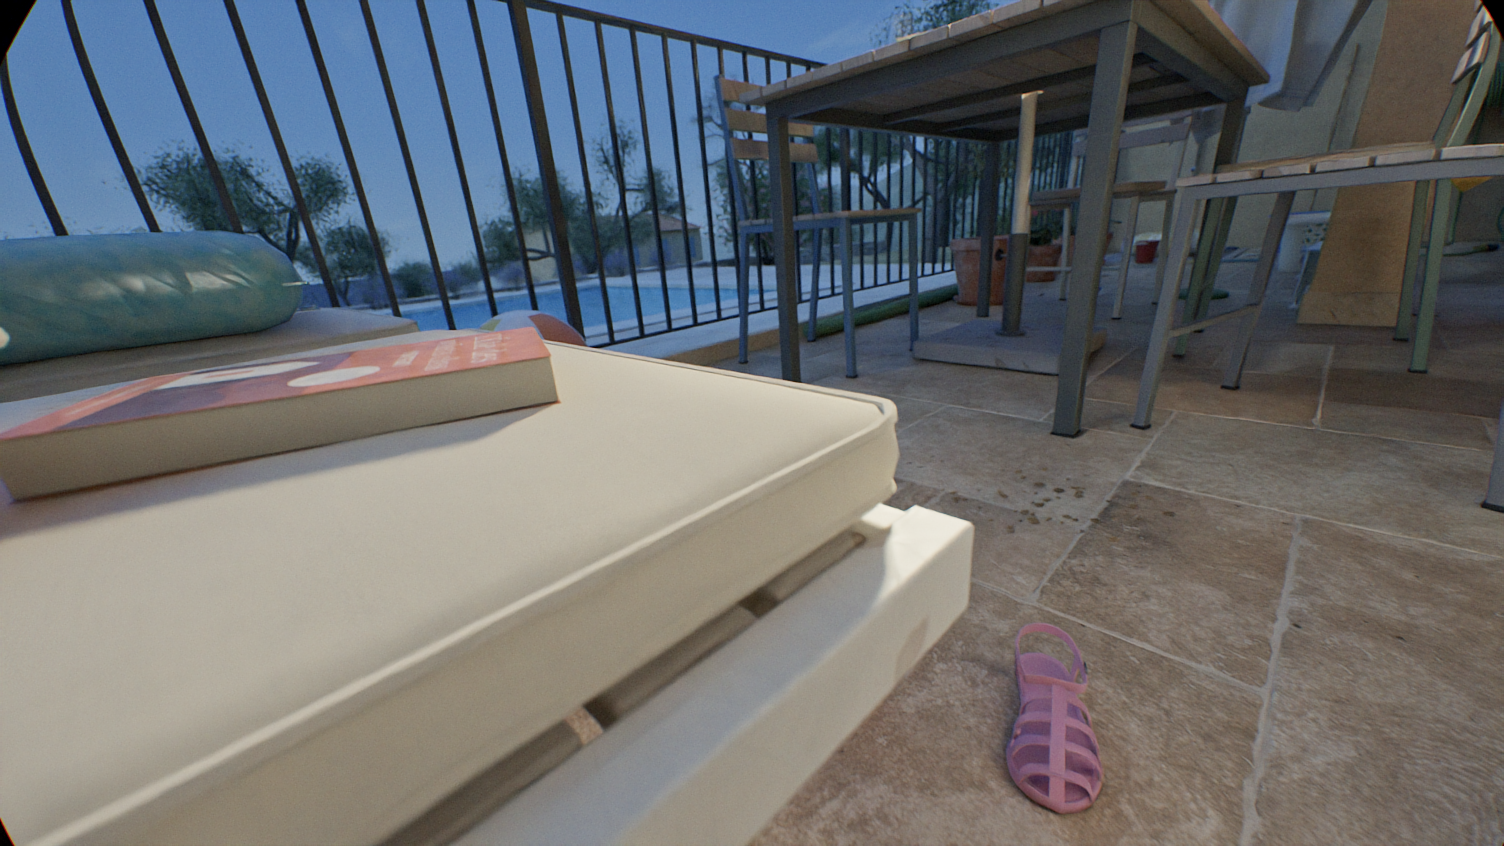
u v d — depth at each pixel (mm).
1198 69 1204
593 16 1440
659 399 244
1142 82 1453
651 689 164
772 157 1378
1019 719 457
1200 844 387
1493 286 2169
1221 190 896
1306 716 474
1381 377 1272
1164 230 2253
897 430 1188
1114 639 571
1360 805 405
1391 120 1589
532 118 1397
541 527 155
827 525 214
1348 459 908
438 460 193
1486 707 469
